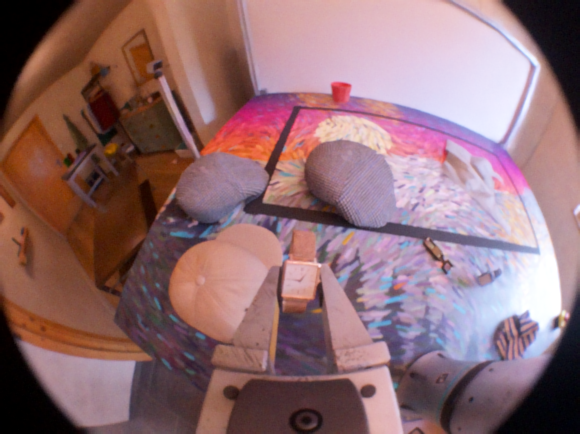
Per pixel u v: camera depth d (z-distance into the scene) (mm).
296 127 656
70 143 1353
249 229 407
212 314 213
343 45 609
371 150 401
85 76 1068
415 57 520
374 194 368
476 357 156
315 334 278
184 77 847
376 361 58
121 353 519
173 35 570
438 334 227
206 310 217
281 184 488
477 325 202
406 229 373
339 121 665
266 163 544
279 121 698
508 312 174
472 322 212
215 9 713
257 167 488
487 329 183
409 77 627
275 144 599
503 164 481
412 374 190
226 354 67
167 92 355
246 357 66
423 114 721
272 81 875
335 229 396
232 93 1394
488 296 228
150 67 265
